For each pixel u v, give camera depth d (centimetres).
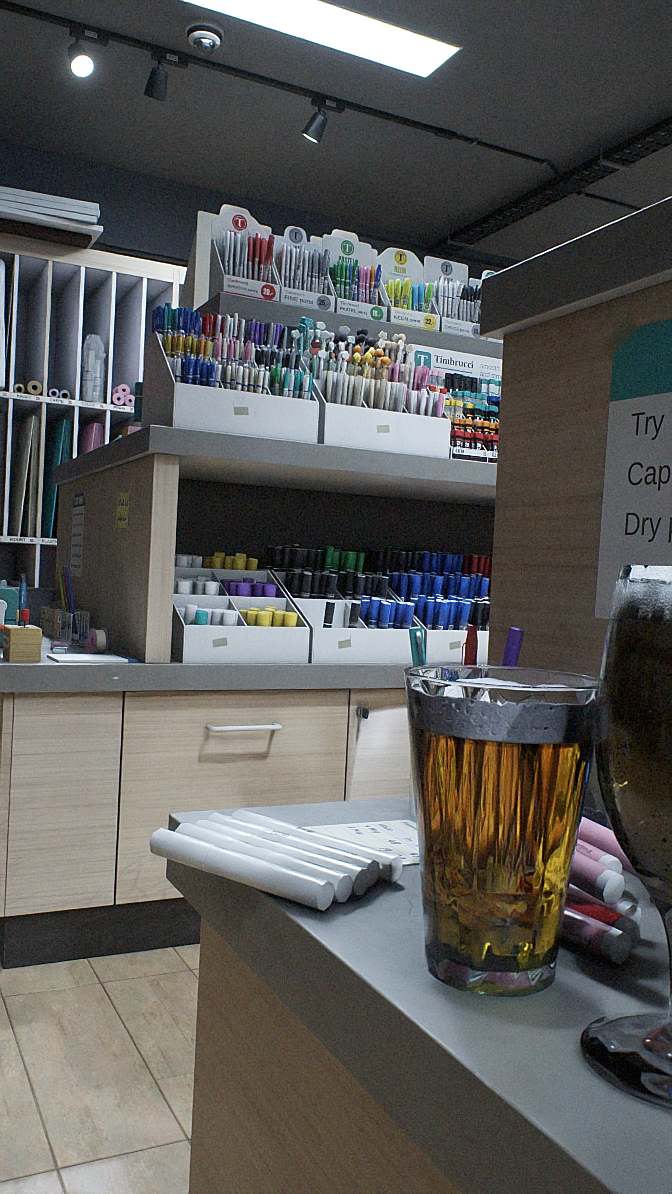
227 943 66.7
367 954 47.4
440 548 265.7
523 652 79.0
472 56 412.4
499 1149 35.0
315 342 207.7
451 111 461.7
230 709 191.0
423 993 43.3
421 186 551.8
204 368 186.7
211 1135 68.2
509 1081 36.0
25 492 483.0
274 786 195.8
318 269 227.8
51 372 530.4
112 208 545.4
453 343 238.0
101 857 180.6
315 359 205.9
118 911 184.7
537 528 77.9
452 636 213.4
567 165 515.1
